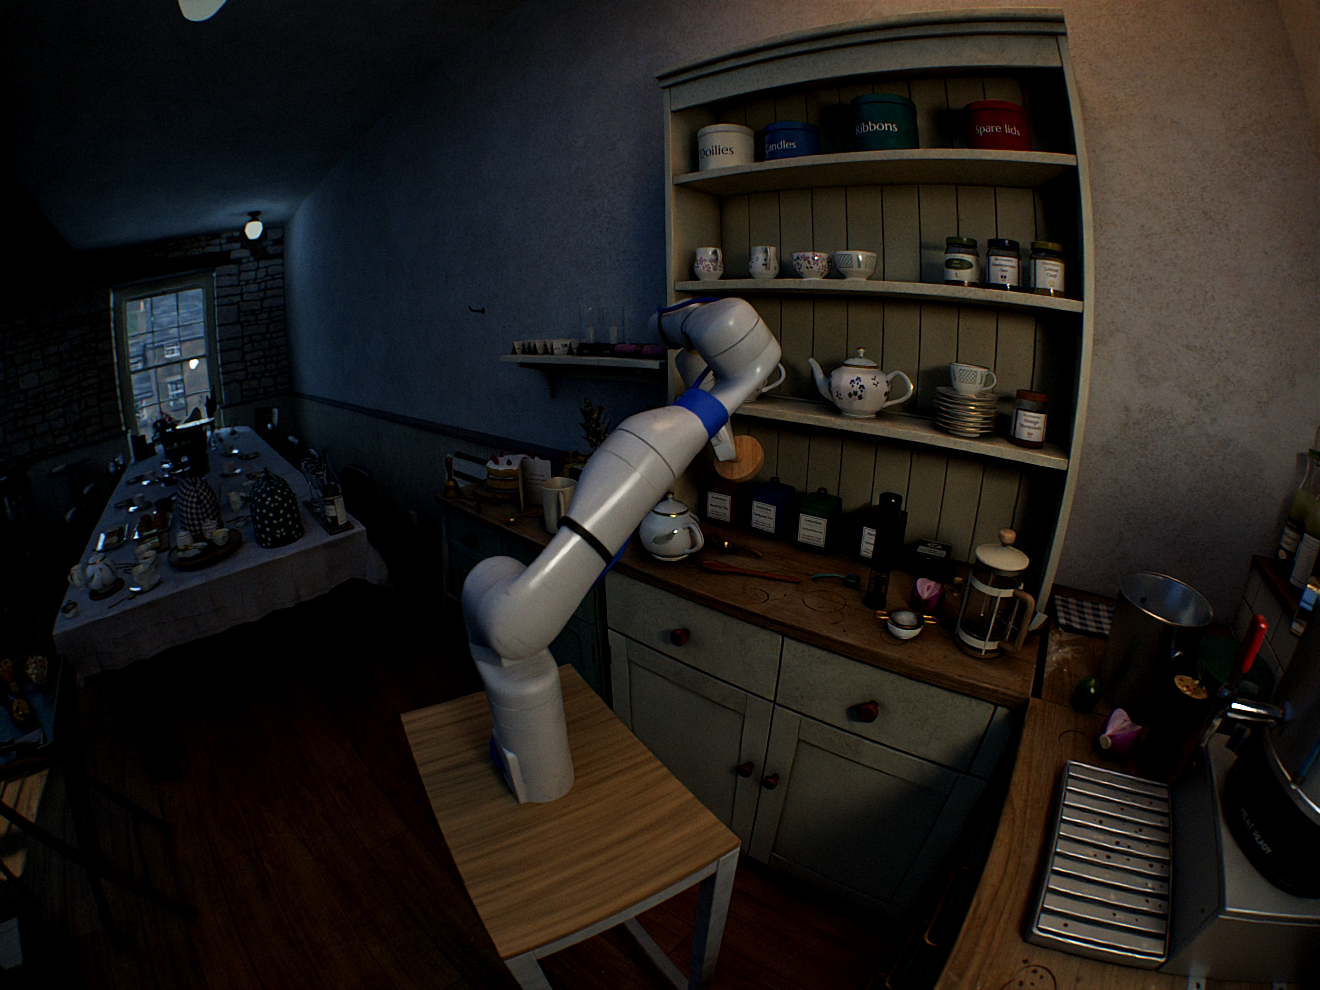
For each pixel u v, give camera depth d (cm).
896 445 120.7
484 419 239.2
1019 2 65.0
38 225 158.7
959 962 30.5
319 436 450.4
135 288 366.0
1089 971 23.1
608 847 54.7
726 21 114.7
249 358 483.9
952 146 91.0
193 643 209.8
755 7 107.7
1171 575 78.6
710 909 58.7
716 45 119.7
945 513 115.8
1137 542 84.3
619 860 52.8
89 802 76.5
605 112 152.1
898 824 90.2
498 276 209.0
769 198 124.9
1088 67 61.9
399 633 245.4
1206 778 30.2
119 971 43.9
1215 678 45.8
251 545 162.3
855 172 97.4
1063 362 88.7
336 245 344.4
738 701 111.5
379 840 127.3
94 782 81.1
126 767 117.9
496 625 50.8
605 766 68.5
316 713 180.3
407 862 121.3
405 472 308.0
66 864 63.6
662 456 58.3
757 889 118.5
